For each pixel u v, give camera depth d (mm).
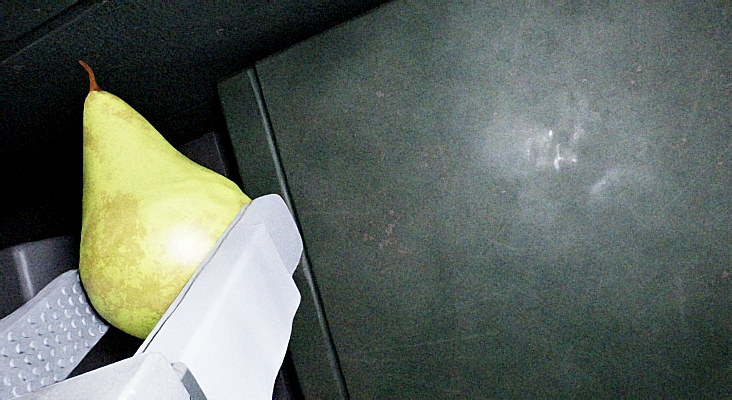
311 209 366
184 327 92
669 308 285
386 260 347
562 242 303
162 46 329
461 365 333
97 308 160
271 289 124
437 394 340
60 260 417
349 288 360
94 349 422
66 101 376
